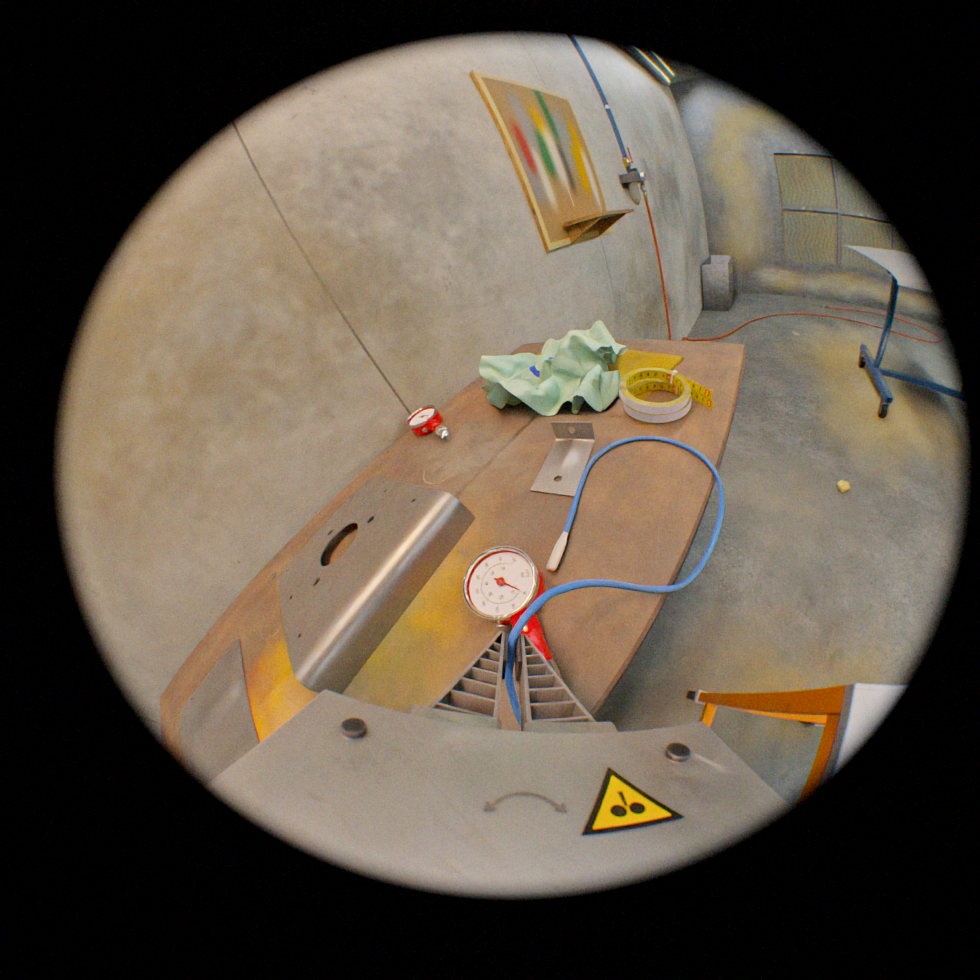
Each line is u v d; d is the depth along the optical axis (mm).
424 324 504
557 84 437
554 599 202
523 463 335
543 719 69
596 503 255
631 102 718
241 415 324
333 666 184
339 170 279
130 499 210
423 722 51
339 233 334
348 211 326
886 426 761
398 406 517
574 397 350
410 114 289
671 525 211
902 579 412
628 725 566
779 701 181
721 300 2127
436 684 177
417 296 474
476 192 467
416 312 484
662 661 666
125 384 181
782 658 512
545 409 391
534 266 657
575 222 633
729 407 278
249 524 363
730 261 1983
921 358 805
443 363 561
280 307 319
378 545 263
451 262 496
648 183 1006
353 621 204
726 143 1252
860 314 1403
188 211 155
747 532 831
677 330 1756
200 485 296
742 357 337
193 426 274
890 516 557
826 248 1407
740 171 1415
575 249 752
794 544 718
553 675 99
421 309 489
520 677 108
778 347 1499
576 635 176
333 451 448
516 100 390
